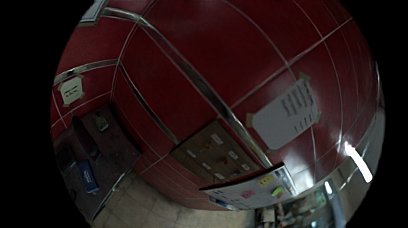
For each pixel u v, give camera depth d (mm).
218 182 416
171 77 255
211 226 969
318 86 178
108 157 248
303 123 234
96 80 182
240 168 341
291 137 262
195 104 278
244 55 200
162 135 365
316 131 233
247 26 164
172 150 374
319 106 199
